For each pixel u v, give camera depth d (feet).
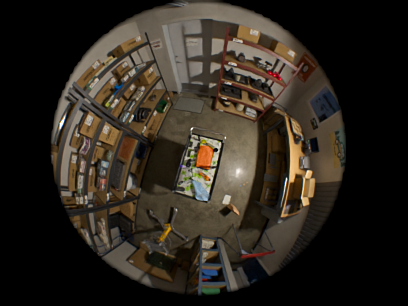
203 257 2.589
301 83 2.267
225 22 1.272
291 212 2.124
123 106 3.659
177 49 3.847
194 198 2.907
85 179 1.400
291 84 2.927
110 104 2.186
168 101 7.437
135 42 1.428
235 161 5.958
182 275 2.033
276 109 4.660
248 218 4.674
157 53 3.687
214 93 6.986
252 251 3.259
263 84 3.907
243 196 5.229
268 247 2.361
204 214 5.010
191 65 5.232
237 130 6.614
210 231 4.570
